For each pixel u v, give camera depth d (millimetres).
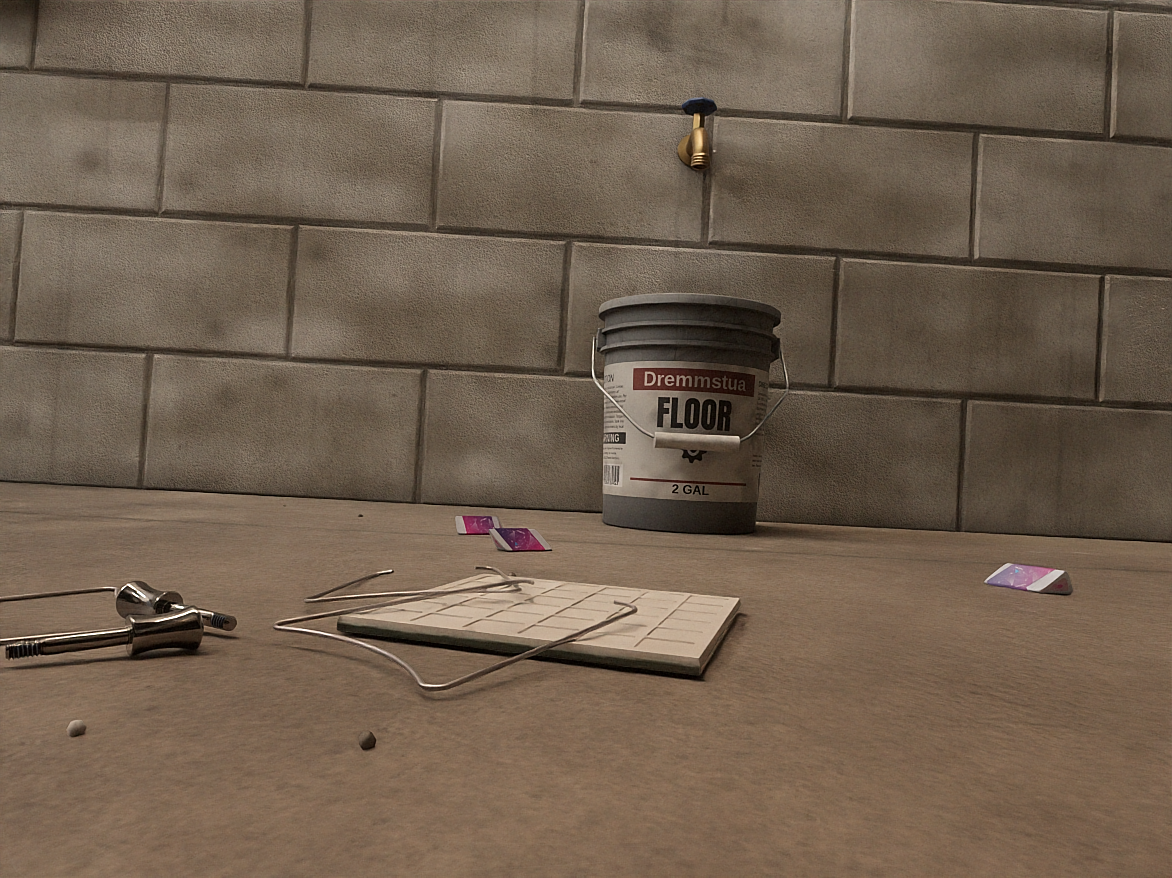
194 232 1207
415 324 1211
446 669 287
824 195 1228
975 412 1227
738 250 1227
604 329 998
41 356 1198
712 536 910
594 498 1212
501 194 1218
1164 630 447
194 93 1210
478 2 1222
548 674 288
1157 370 1235
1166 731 258
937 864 160
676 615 375
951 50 1236
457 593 372
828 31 1233
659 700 263
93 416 1199
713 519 934
